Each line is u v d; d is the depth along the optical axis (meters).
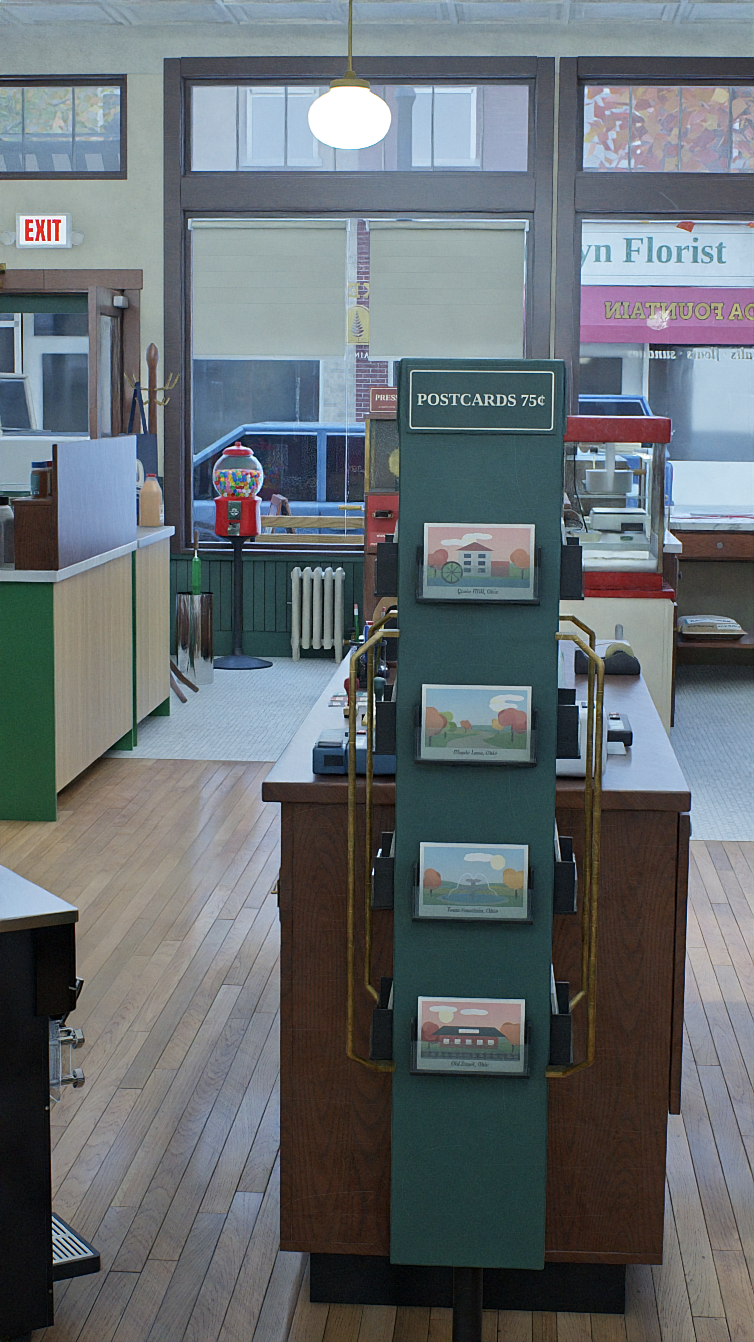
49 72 11.681
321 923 3.401
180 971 5.522
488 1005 2.848
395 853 2.836
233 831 7.283
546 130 11.517
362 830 3.376
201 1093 4.563
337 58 11.544
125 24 11.360
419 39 11.452
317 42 11.505
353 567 11.933
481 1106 2.874
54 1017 3.448
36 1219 3.294
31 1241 3.294
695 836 7.267
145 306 11.831
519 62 11.474
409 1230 2.906
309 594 11.780
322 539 12.330
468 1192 2.892
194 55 11.598
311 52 11.544
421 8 10.926
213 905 6.235
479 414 2.742
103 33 11.529
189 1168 4.119
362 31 11.423
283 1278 3.610
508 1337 3.389
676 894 3.358
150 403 10.176
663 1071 3.393
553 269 11.636
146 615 9.155
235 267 11.826
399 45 11.486
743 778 8.373
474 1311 3.011
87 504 7.762
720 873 6.709
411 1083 2.877
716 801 7.895
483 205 11.602
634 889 3.356
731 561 11.742
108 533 8.171
